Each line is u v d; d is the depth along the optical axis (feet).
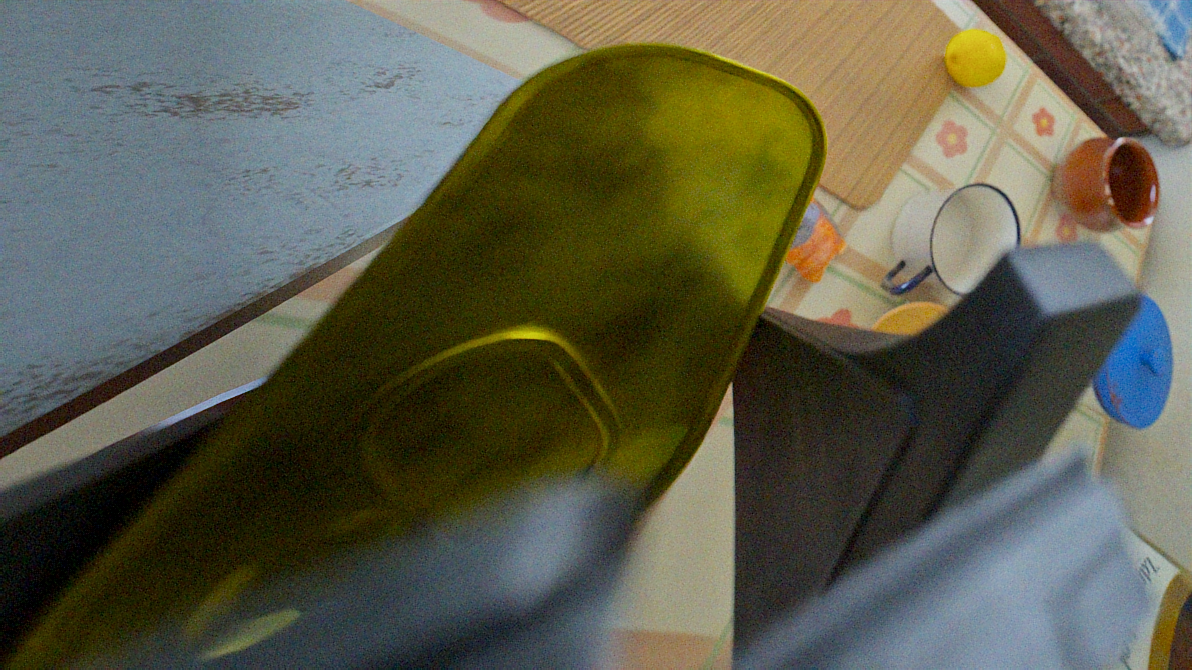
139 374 0.425
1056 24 1.990
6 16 0.490
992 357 0.164
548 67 0.278
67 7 0.507
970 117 1.484
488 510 0.281
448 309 0.265
